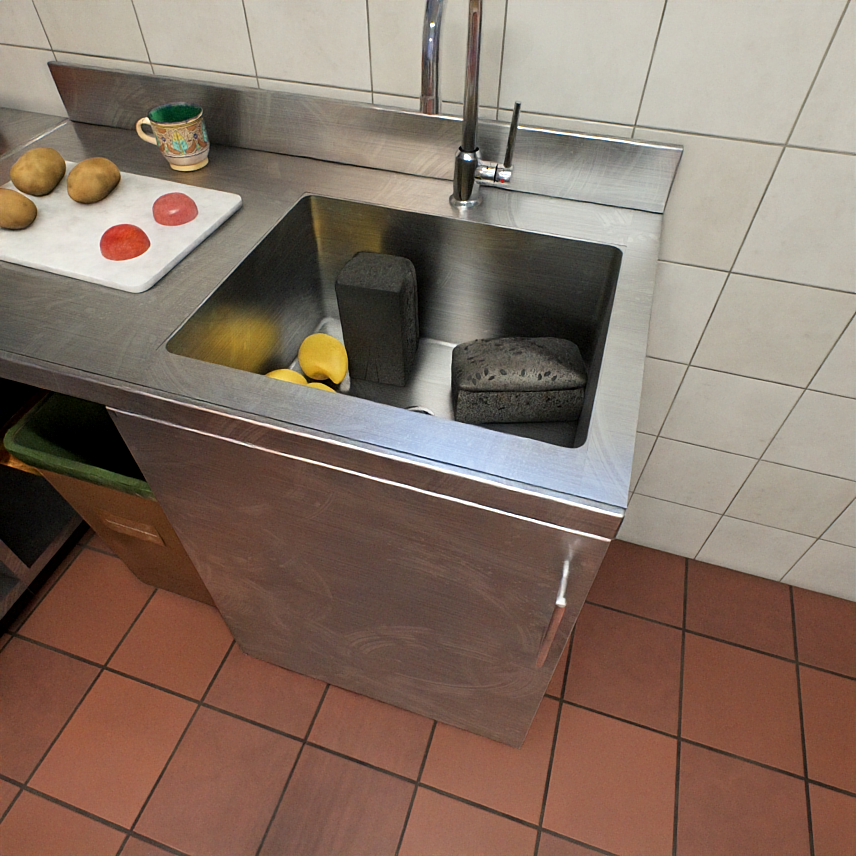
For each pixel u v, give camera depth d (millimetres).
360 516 720
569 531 613
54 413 1170
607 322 823
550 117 907
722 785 1217
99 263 825
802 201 882
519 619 782
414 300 989
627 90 850
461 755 1251
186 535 923
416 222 956
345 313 944
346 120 990
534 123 920
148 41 1017
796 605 1473
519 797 1202
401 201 963
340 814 1181
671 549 1555
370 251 1023
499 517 632
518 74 879
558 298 975
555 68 858
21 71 1136
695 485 1363
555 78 867
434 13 621
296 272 1015
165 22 985
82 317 765
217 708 1310
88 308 777
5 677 1351
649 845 1150
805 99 794
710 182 902
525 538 645
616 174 919
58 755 1248
